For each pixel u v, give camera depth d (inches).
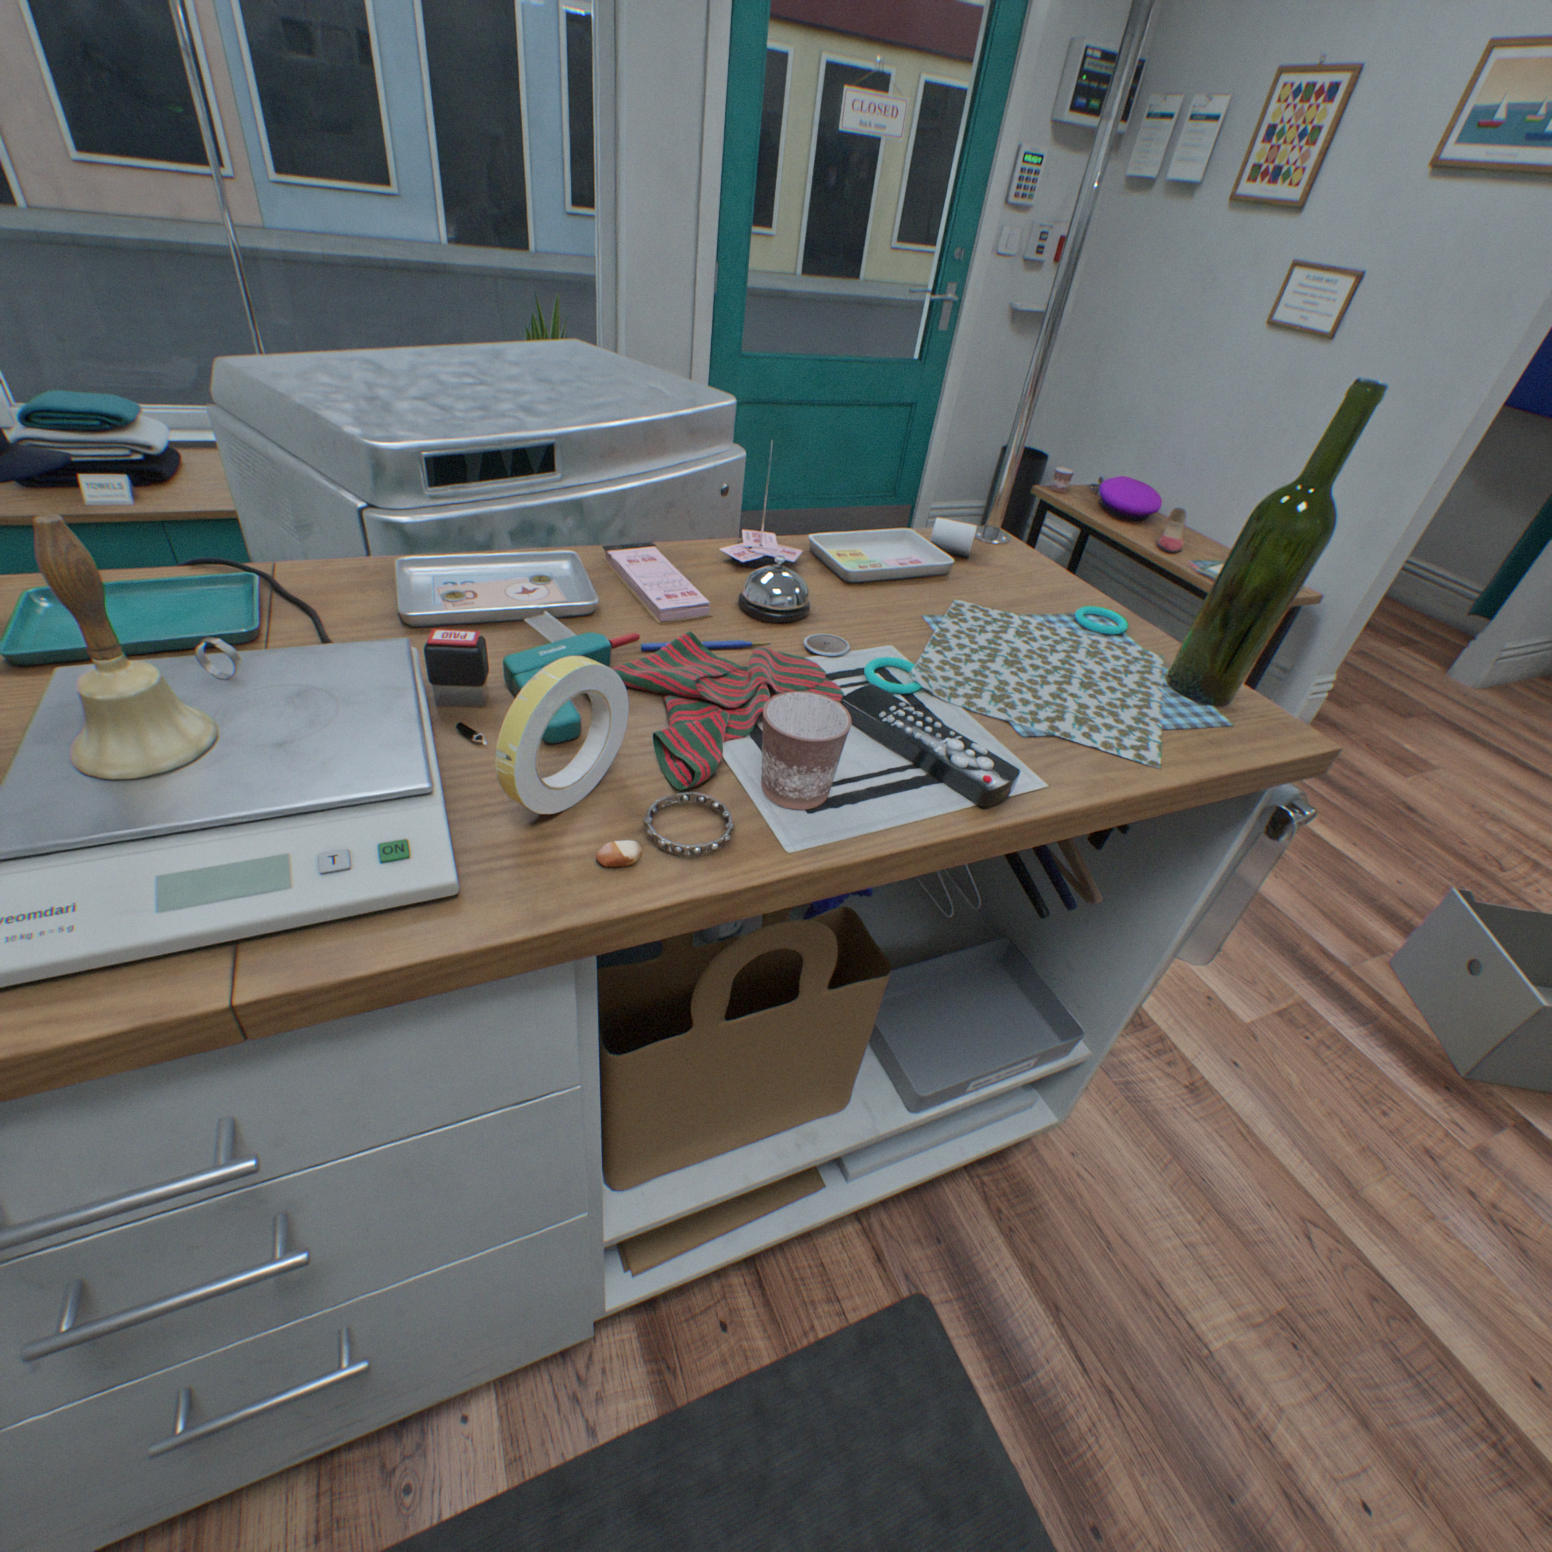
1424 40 83.24
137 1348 25.64
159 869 19.16
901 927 55.15
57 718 22.20
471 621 32.63
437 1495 38.41
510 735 21.39
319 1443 35.32
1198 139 105.09
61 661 27.37
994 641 36.90
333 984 18.93
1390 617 144.63
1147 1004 67.33
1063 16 104.27
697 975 38.20
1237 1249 52.04
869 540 44.50
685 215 100.64
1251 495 107.55
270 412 49.57
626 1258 43.18
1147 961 43.67
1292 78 94.53
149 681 20.54
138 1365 26.23
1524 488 132.82
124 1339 25.08
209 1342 27.08
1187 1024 66.14
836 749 24.37
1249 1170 56.51
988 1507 40.25
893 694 32.18
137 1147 20.45
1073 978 49.28
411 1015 21.55
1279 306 100.25
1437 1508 42.45
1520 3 76.21
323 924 20.13
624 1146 36.47
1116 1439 43.24
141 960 18.71
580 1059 27.09
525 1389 42.03
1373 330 91.54
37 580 31.62
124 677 20.23
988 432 137.67
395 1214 26.95
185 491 84.60
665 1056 33.65
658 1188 39.51
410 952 19.76
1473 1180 57.88
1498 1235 54.81
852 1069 41.09
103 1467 29.20
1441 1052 66.87
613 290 104.64
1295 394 100.38
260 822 20.50
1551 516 115.15
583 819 24.31
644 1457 40.26
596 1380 42.68
